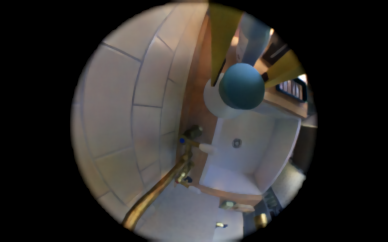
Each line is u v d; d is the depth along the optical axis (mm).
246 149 452
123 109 77
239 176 433
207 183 377
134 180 102
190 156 245
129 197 79
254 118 412
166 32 77
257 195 241
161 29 64
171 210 195
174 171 160
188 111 294
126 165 88
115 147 70
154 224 104
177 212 191
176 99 207
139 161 119
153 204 160
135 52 57
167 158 229
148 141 140
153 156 161
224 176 442
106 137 56
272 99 176
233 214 253
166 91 158
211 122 274
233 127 473
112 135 66
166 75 140
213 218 169
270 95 177
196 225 135
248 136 440
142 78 91
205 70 253
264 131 390
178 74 178
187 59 190
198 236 83
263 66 163
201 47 234
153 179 166
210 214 192
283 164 189
